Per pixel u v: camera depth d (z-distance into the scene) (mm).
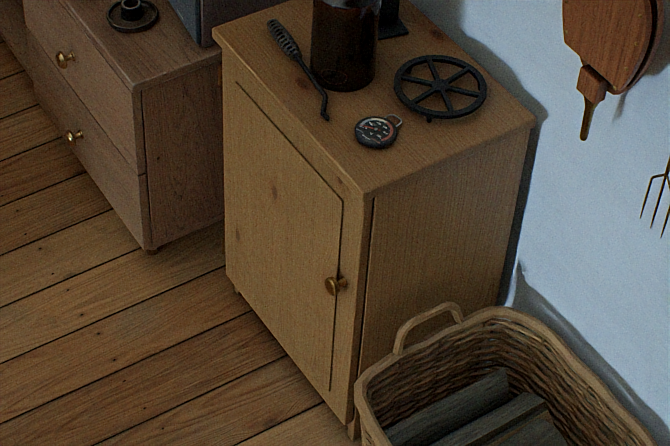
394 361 2181
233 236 2488
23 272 2666
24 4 2624
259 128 2182
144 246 2520
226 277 2683
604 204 2044
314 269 2207
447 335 2230
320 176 2056
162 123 2332
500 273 2329
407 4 2241
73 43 2429
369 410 2106
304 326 2342
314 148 2012
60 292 2635
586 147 2029
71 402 2453
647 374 2110
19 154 2899
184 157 2421
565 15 1782
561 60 1999
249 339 2577
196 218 2551
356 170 1960
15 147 2914
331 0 1967
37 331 2564
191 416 2446
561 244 2190
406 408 2288
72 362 2517
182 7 2298
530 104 2115
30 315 2591
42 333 2561
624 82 1729
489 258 2274
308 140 2019
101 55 2312
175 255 2717
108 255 2708
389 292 2162
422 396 2295
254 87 2148
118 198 2544
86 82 2447
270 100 2083
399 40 2173
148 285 2659
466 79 2113
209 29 2268
